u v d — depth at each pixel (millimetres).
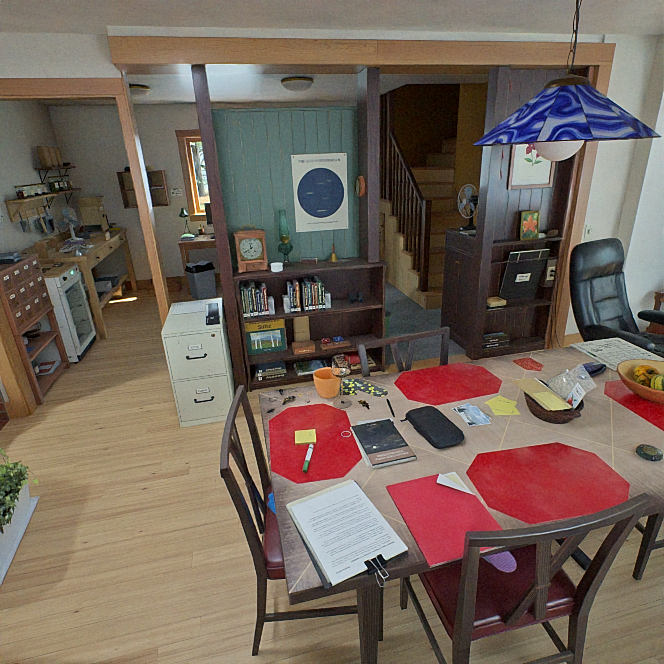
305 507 1259
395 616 1737
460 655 1241
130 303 5792
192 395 2962
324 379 1937
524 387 1740
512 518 1225
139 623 1750
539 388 1729
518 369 2050
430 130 6573
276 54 2607
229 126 3015
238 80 4222
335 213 3402
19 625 1762
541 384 1760
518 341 3946
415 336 2157
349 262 3364
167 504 2355
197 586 1893
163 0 2067
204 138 2738
